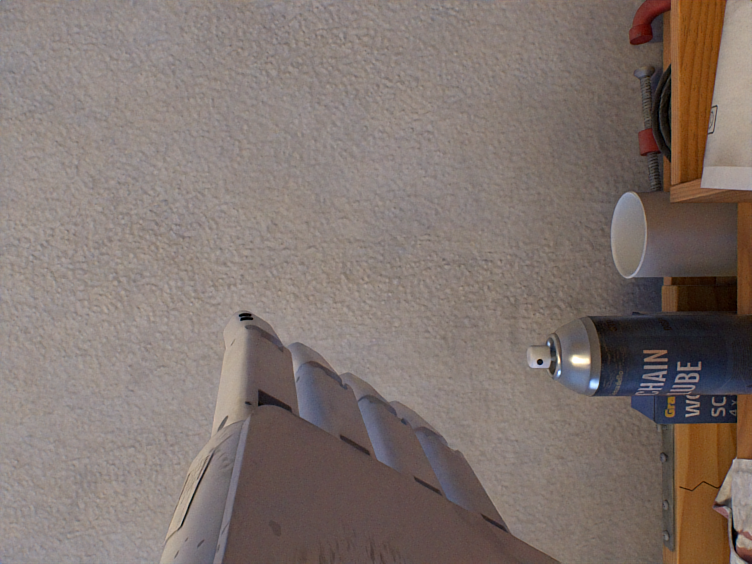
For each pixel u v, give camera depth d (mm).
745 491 455
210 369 626
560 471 630
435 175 620
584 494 632
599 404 628
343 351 626
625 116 622
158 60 620
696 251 485
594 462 630
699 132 413
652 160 577
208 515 83
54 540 632
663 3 565
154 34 620
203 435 632
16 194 622
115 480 631
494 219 623
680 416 479
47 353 625
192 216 626
